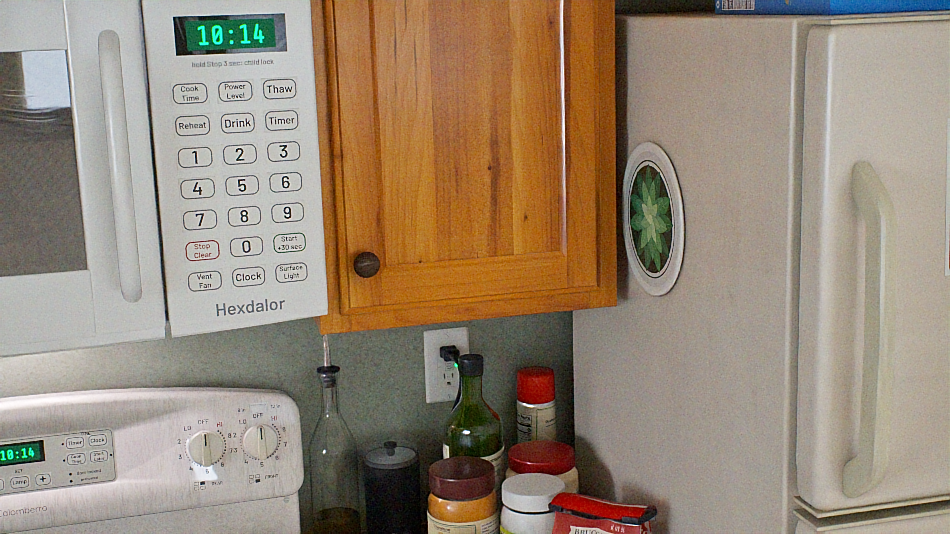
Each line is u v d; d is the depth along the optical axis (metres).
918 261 1.189
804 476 1.233
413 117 1.498
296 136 1.358
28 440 1.677
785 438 1.266
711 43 1.350
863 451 1.174
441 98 1.502
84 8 1.268
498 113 1.524
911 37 1.141
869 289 1.140
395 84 1.484
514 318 1.922
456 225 1.537
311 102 1.357
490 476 1.700
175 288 1.347
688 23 1.402
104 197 1.308
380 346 1.875
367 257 1.479
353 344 1.864
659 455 1.590
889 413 1.149
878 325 1.132
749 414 1.336
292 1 1.330
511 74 1.519
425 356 1.893
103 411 1.699
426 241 1.531
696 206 1.421
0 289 1.297
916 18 1.141
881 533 1.238
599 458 1.813
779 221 1.237
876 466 1.160
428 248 1.534
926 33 1.145
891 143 1.157
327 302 1.407
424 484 1.936
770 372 1.282
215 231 1.349
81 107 1.285
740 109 1.298
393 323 1.554
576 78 1.533
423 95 1.496
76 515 1.695
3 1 1.246
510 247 1.561
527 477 1.704
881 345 1.133
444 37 1.489
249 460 1.750
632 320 1.641
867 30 1.131
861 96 1.140
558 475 1.762
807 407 1.215
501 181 1.541
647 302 1.586
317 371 1.799
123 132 1.255
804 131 1.201
